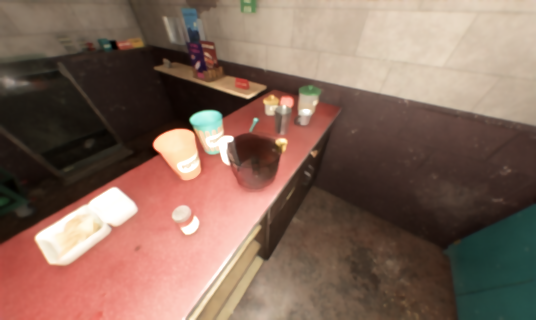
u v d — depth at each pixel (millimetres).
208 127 631
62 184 1708
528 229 815
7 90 1380
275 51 1182
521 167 814
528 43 622
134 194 577
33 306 361
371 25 832
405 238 1358
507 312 755
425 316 1014
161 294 379
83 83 1718
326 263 1217
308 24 980
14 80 1359
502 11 616
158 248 450
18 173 1592
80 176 1741
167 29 1646
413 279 1153
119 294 378
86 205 500
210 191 591
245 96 1237
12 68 1361
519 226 857
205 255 440
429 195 1137
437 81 812
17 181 1507
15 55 1351
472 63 721
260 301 1054
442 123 889
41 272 406
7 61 1332
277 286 1112
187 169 589
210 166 683
